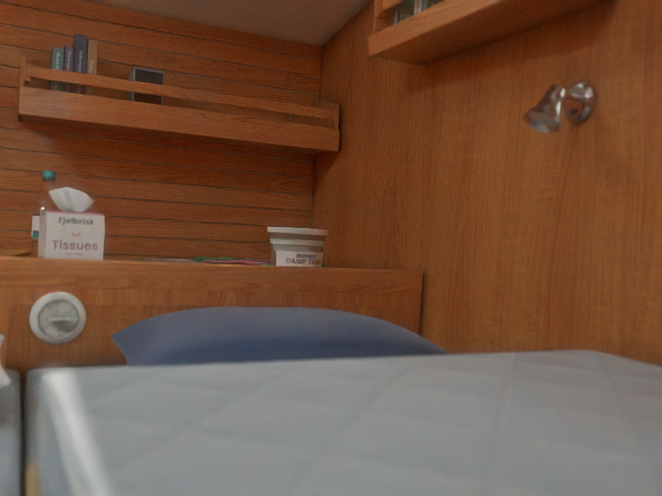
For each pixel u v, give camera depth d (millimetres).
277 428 545
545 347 1230
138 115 1777
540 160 1263
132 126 1772
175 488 422
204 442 507
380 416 592
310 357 1030
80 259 1268
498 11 1211
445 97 1557
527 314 1277
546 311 1232
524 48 1317
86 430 524
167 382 677
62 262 1252
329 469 463
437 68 1593
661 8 1036
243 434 528
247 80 2121
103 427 533
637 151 1065
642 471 505
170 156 2033
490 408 644
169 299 1343
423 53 1532
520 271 1300
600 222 1126
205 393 642
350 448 507
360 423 569
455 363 872
